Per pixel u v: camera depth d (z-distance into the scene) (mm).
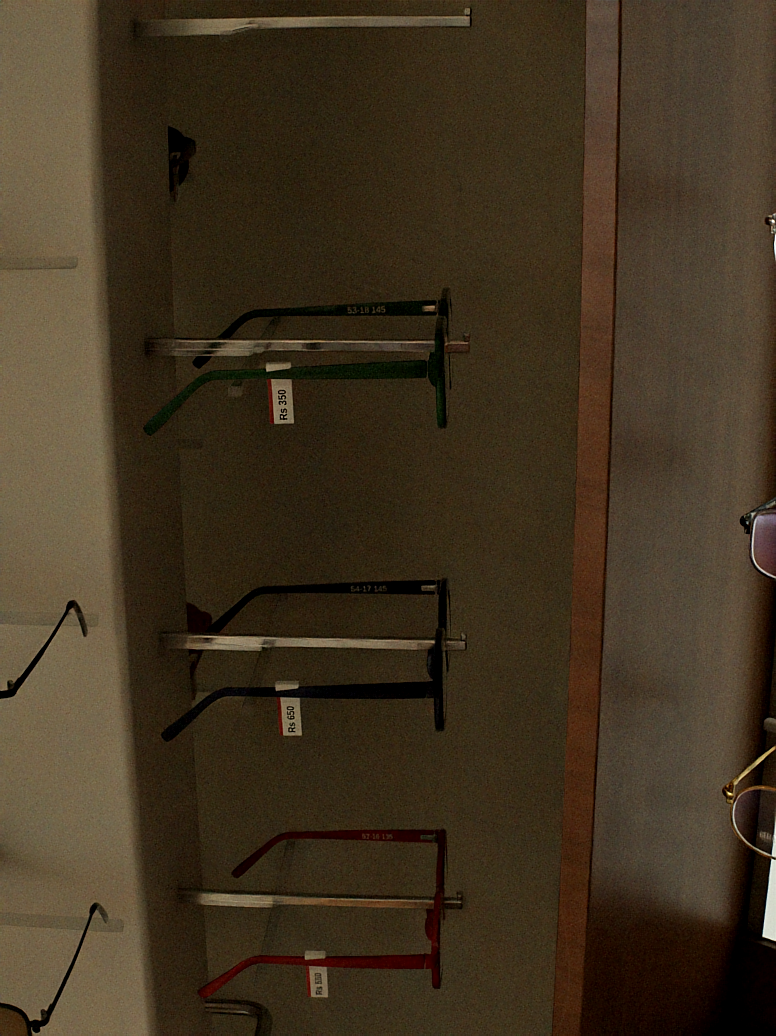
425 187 1047
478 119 1008
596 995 832
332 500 1167
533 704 1099
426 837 989
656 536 779
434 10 1007
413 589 942
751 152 783
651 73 696
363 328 1109
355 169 1078
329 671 1212
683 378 770
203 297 1196
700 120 737
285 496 1195
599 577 749
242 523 1230
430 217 1050
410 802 1194
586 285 714
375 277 1091
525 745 1112
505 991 1183
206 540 1260
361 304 893
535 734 1104
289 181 1117
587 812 788
